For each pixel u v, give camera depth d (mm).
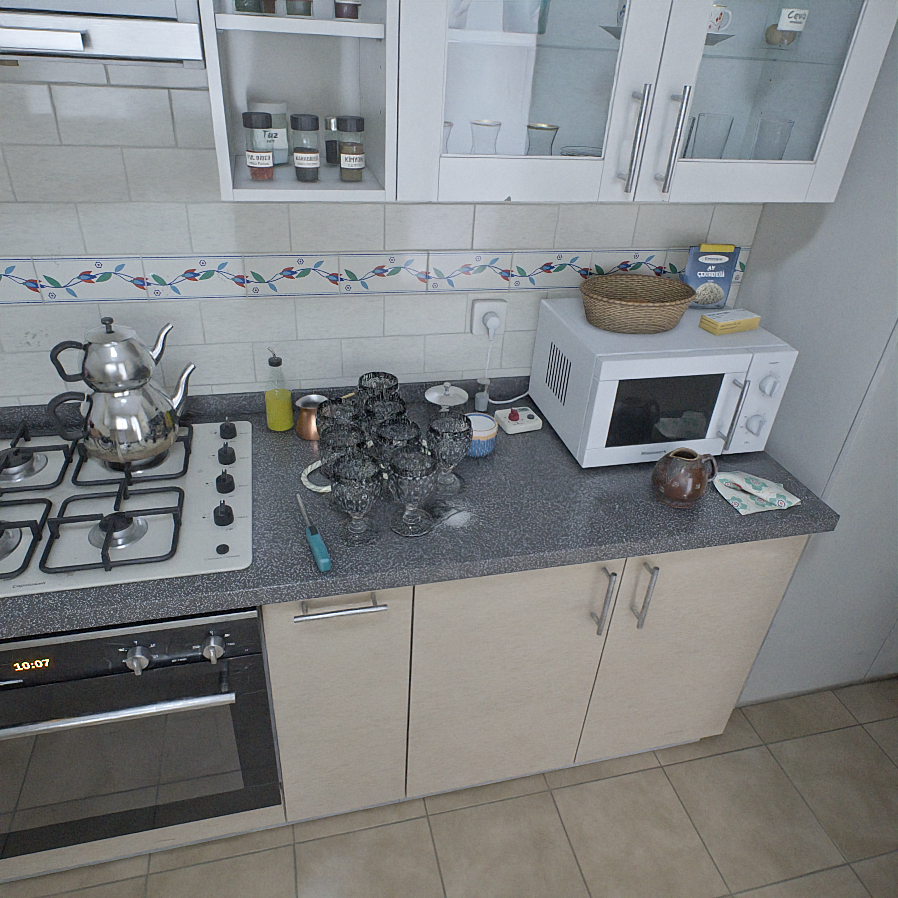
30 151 1254
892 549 1713
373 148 1205
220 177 1053
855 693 2134
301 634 1266
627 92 1132
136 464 1397
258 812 1527
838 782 1871
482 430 1480
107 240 1364
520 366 1752
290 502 1335
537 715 1587
